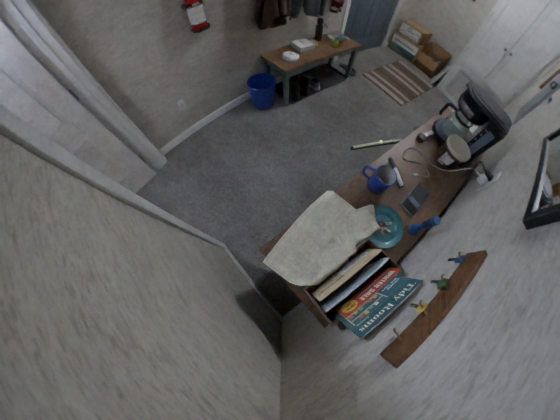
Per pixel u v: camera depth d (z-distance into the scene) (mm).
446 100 1878
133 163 1340
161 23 696
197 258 752
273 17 934
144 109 1163
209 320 477
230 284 925
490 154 767
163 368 227
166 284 411
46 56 333
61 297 146
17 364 57
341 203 747
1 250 87
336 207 743
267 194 1614
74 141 804
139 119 1201
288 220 1580
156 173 1626
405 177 772
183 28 814
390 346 337
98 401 108
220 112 1716
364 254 670
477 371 157
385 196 756
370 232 702
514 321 160
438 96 1882
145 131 1331
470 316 245
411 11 1491
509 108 1066
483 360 162
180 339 316
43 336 98
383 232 724
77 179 286
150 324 273
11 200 115
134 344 212
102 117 880
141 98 1070
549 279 141
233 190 1619
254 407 327
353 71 1868
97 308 192
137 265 350
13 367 52
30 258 124
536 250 194
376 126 1747
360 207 747
